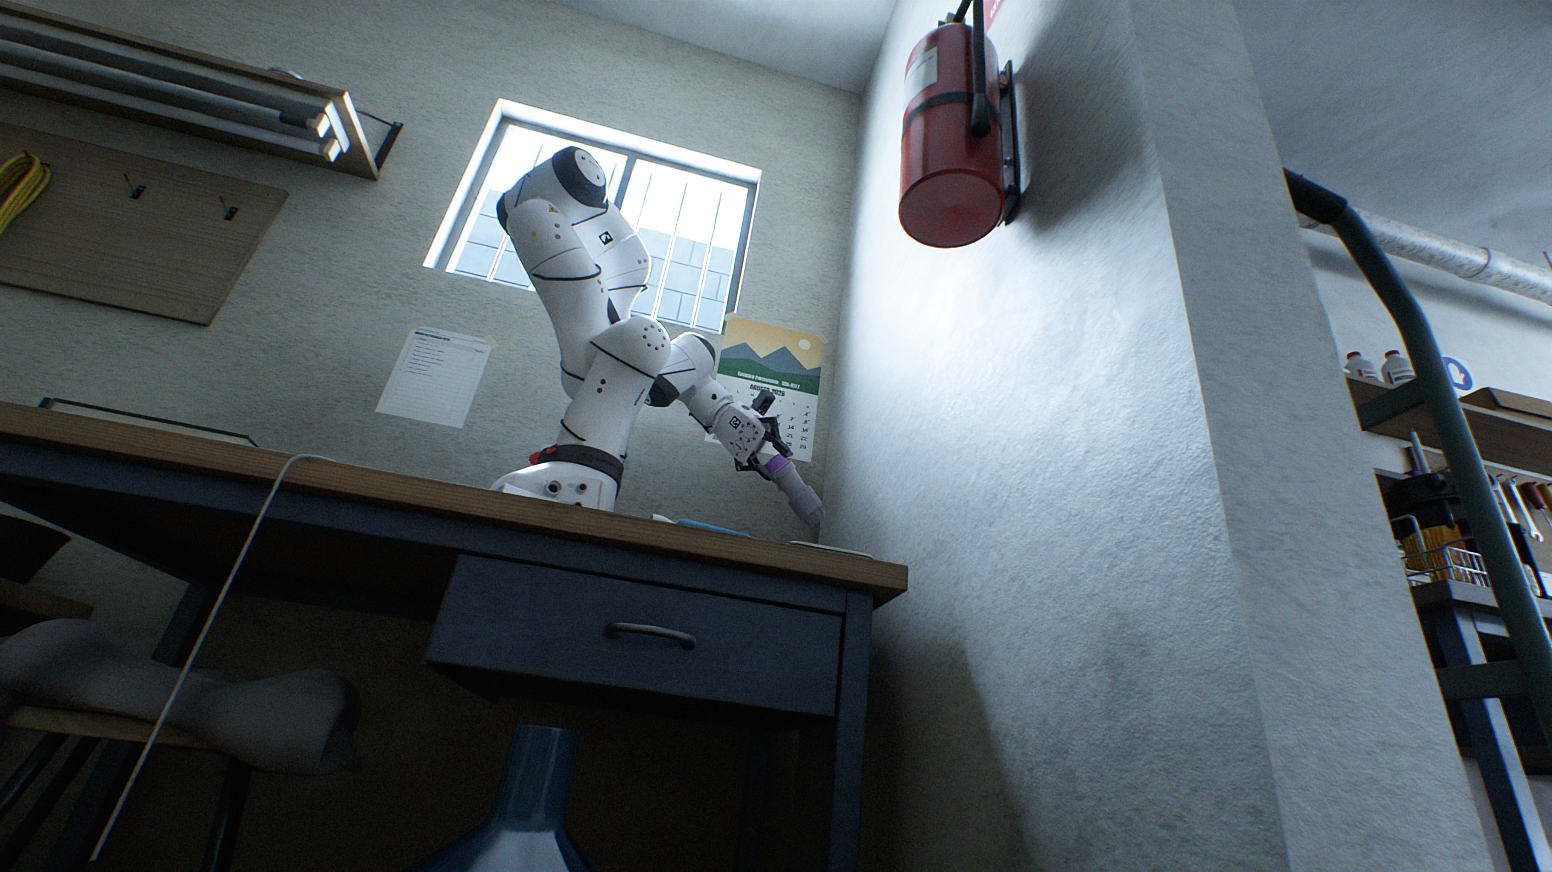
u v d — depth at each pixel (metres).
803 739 1.440
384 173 1.815
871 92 2.227
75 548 1.304
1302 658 0.444
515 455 1.582
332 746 0.892
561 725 1.374
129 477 0.780
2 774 1.147
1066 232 0.780
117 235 1.558
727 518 1.641
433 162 1.867
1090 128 0.774
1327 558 0.485
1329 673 0.444
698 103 2.207
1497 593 0.621
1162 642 0.511
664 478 1.646
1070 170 0.800
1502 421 2.178
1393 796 0.418
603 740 1.381
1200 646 0.476
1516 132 2.287
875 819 0.976
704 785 1.391
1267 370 0.553
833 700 0.866
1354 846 0.398
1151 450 0.566
